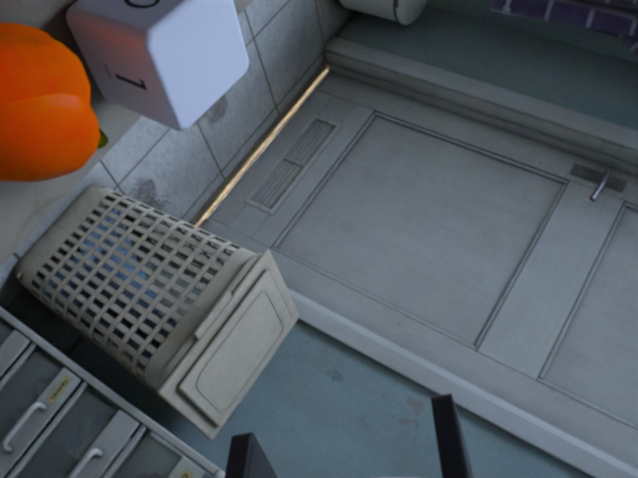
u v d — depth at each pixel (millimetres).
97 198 1543
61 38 349
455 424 114
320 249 1906
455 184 1946
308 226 1960
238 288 1301
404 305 1757
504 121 1988
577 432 1478
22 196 368
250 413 1568
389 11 2057
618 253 1722
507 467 1390
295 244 1932
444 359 1638
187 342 1254
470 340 1666
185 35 333
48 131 277
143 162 1715
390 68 2126
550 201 1852
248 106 2008
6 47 265
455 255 1812
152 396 1640
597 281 1689
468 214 1879
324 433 1508
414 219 1904
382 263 1842
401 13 2038
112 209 1608
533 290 1696
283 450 1503
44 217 390
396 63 2126
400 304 1760
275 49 2008
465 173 1962
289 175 2079
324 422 1523
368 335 1613
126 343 1398
